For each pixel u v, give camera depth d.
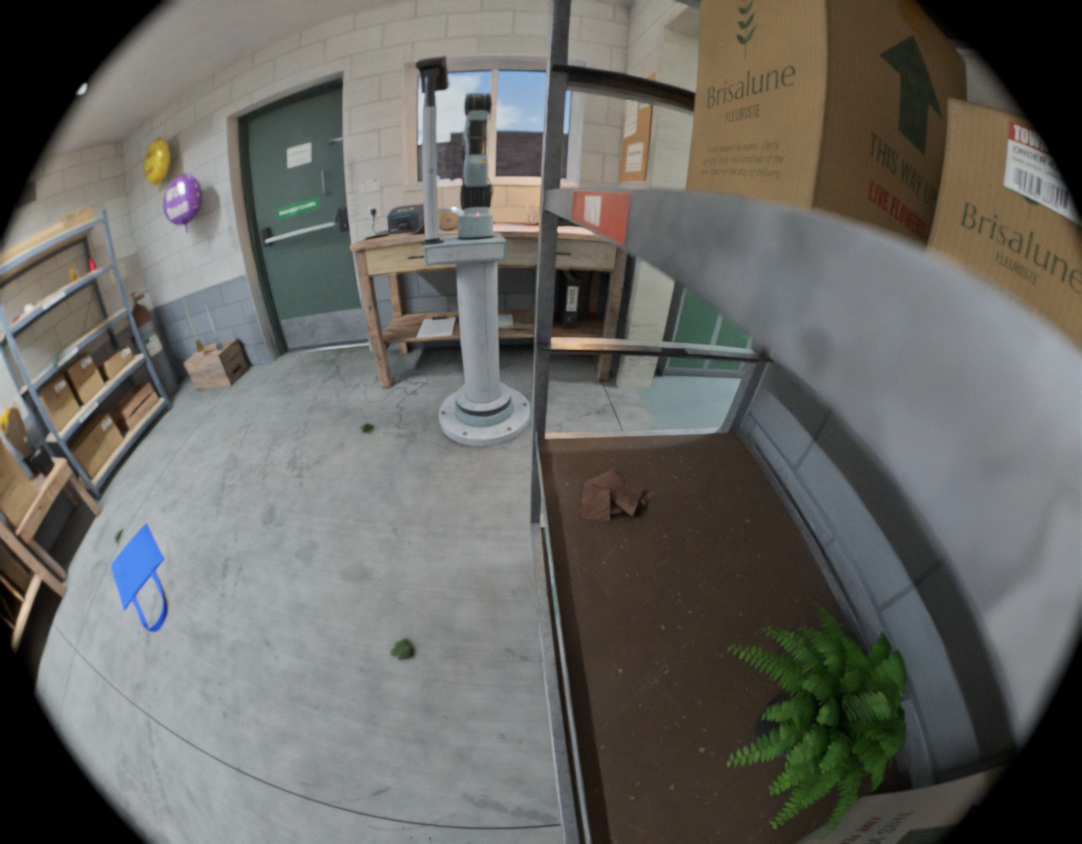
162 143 0.677
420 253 1.466
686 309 1.903
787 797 0.194
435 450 1.551
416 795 0.495
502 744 0.653
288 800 0.358
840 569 0.502
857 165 0.148
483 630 0.930
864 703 0.170
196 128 0.835
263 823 0.254
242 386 1.948
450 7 0.849
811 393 0.620
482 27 0.987
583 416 1.810
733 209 0.068
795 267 0.052
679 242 0.100
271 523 1.122
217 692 0.533
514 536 1.219
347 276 2.106
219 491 1.192
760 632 0.422
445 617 0.951
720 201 0.072
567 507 0.631
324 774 0.471
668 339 2.085
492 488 1.395
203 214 1.303
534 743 0.661
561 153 0.415
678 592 0.494
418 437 1.616
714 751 0.283
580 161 1.650
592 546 0.566
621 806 0.237
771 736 0.201
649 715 0.340
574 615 0.466
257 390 1.906
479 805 0.499
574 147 1.674
